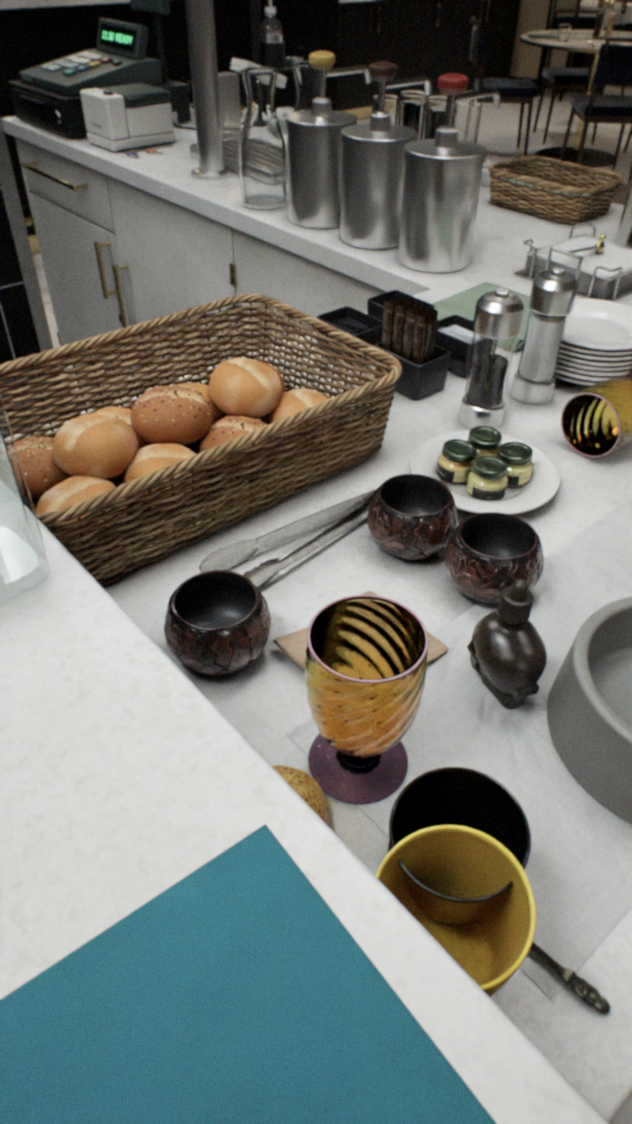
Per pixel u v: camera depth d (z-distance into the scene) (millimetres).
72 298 2539
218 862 248
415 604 699
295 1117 195
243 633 597
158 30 2163
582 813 537
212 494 730
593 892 493
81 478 743
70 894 239
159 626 674
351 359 892
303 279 1581
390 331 980
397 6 6354
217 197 1696
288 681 627
